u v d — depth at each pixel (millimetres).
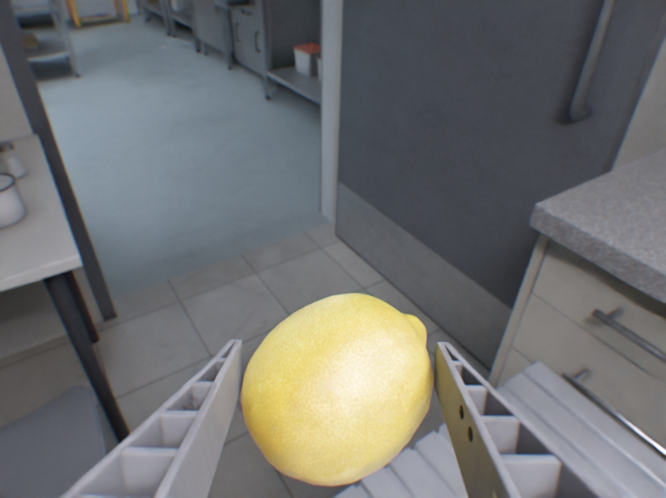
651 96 1078
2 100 1224
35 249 868
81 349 1024
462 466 125
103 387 1113
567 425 524
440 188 1494
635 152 1149
